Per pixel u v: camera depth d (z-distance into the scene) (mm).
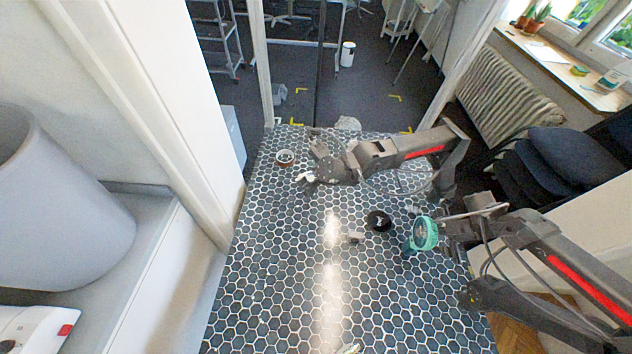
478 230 544
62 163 401
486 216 527
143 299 593
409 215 847
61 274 449
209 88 585
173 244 710
